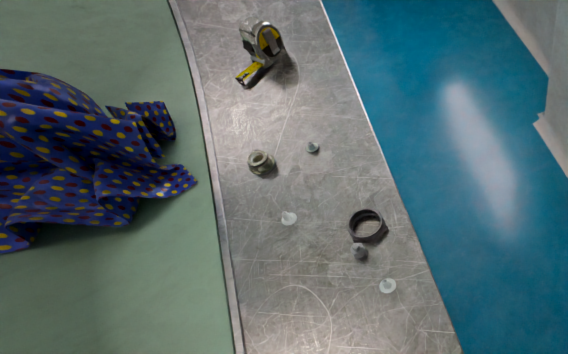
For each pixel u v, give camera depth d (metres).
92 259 0.553
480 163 1.602
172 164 0.613
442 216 1.493
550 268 1.385
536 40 1.876
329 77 0.711
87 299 0.527
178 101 0.687
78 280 0.540
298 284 0.531
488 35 1.955
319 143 0.641
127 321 0.512
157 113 0.644
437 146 1.647
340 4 2.098
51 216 0.549
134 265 0.548
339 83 0.703
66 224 0.578
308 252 0.553
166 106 0.681
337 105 0.679
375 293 0.522
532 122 1.693
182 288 0.531
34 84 0.574
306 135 0.650
